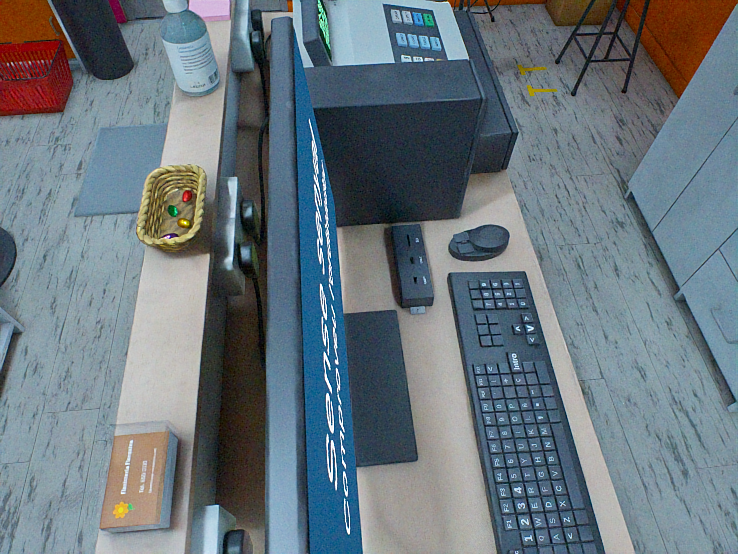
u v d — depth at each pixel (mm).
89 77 2699
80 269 2022
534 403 730
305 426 320
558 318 1913
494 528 648
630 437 1669
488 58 1046
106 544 477
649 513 1542
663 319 1913
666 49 2707
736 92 1525
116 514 463
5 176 2300
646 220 2068
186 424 541
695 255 1797
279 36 537
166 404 553
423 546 648
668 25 2674
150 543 478
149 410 549
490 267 885
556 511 657
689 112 1769
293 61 520
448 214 923
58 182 2280
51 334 1864
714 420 1701
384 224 936
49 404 1719
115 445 497
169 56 785
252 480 690
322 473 355
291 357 335
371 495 681
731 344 1658
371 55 922
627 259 2064
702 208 1744
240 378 771
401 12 1025
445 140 774
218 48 913
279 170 429
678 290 1984
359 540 525
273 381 327
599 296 1967
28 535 1498
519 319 813
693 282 1818
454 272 855
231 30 952
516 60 2798
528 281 856
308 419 329
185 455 523
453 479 693
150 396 558
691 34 2512
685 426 1690
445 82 734
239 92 1128
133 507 467
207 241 674
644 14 2343
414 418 739
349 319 814
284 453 302
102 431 1671
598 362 1816
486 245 869
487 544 649
